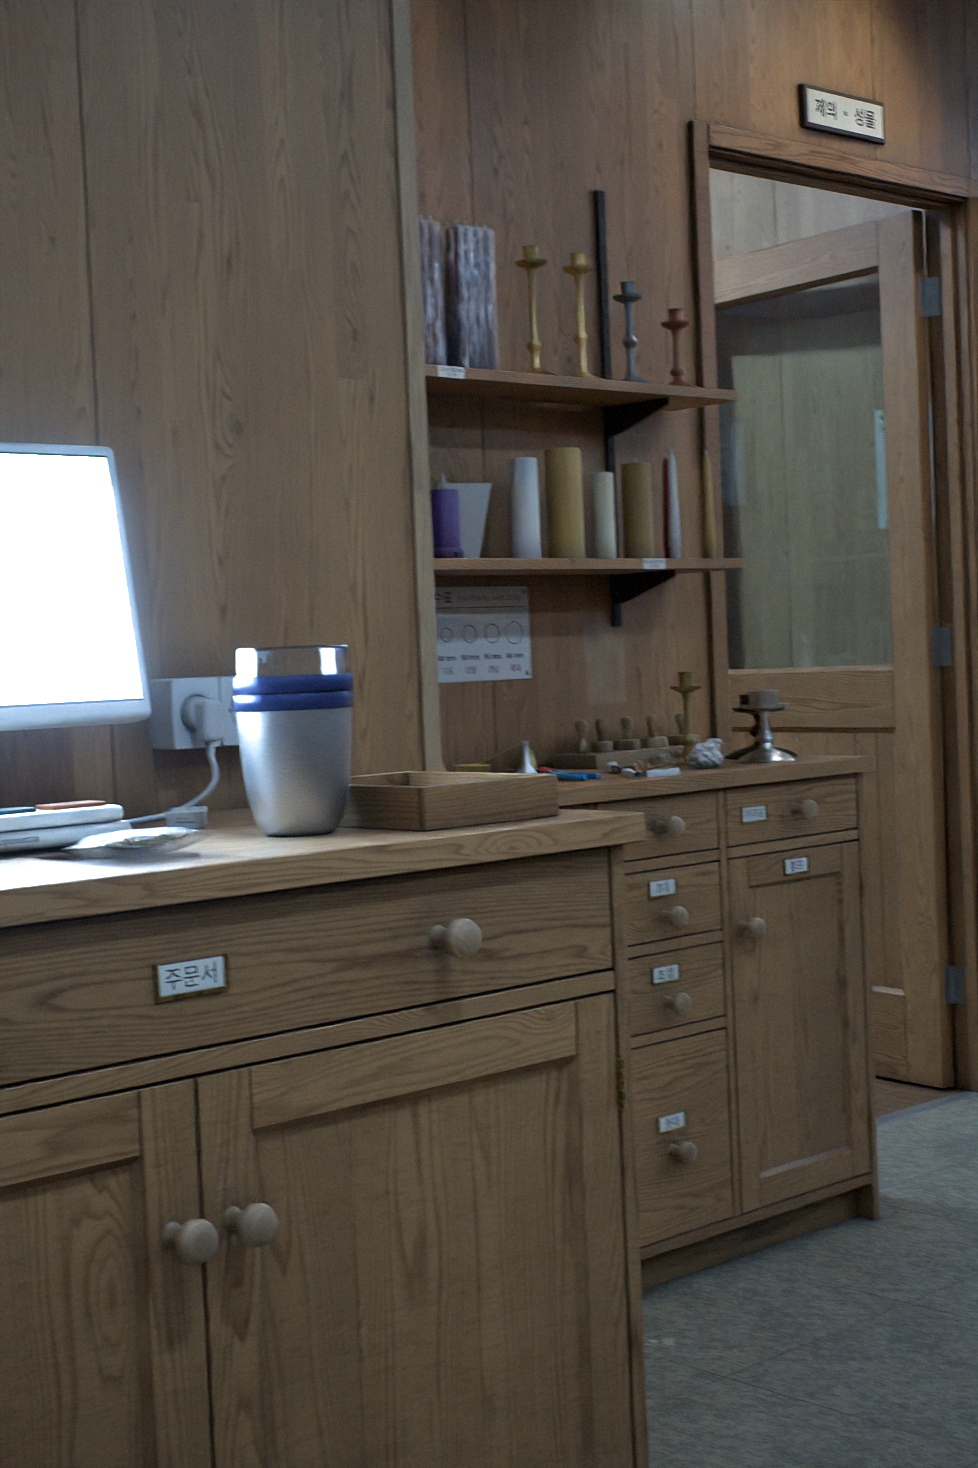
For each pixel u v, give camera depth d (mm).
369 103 2397
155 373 2196
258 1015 1675
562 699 3873
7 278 2077
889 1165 4218
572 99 3898
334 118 2362
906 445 4859
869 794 5024
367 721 2391
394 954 1773
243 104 2276
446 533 3496
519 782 1925
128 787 2171
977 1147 4336
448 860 1794
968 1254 3591
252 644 2280
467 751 3710
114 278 2162
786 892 3673
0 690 1871
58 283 2117
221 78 2256
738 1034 3569
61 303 2119
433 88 3662
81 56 2137
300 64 2329
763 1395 2959
